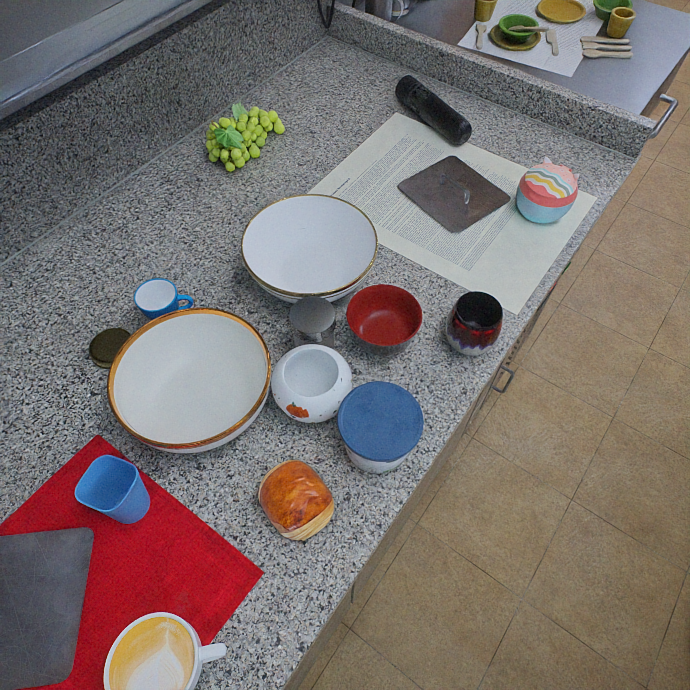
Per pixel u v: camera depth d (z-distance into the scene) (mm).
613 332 1972
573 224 1061
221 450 802
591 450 1725
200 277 981
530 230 1051
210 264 998
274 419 830
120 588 700
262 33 1229
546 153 1177
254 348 839
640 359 1911
